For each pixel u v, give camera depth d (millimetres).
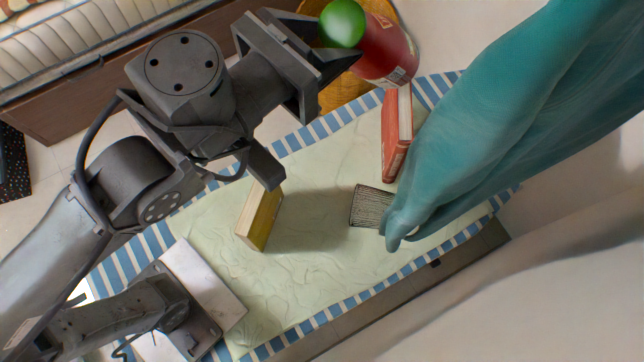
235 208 878
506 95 202
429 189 314
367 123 922
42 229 376
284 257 849
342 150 907
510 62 189
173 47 335
